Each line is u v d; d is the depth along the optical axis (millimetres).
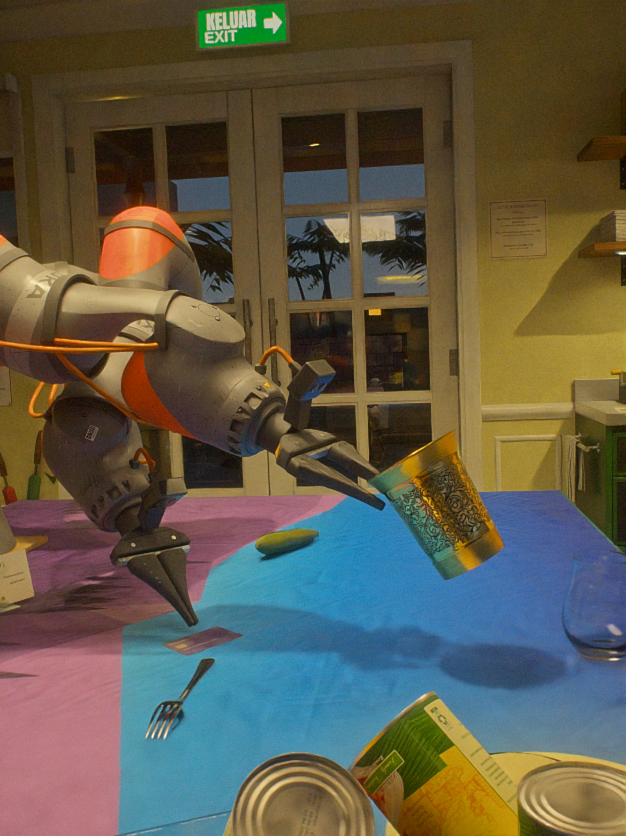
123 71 3080
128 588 1242
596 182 2949
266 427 959
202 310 980
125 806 642
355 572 1281
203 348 956
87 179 3255
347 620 1059
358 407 3229
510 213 2989
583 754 694
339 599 1148
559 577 1209
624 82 2905
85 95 3163
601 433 2614
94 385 1003
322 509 1783
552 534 1474
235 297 3246
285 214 3190
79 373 990
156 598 1186
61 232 3191
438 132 3089
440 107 3080
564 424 3045
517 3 2919
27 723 795
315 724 771
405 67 2992
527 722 757
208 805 640
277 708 809
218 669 913
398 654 937
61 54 3118
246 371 977
